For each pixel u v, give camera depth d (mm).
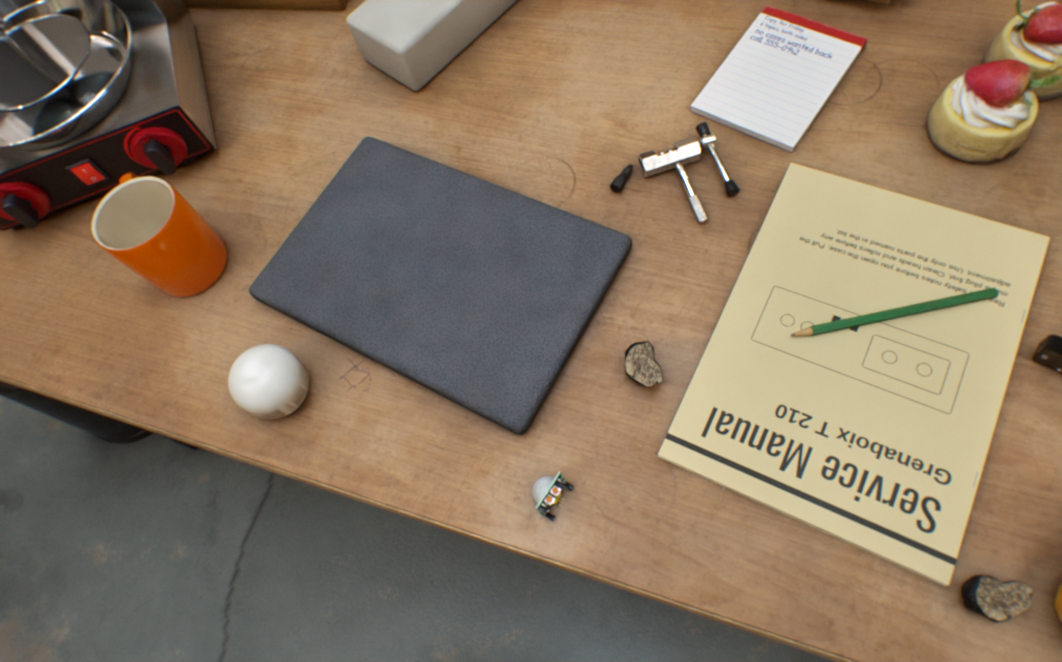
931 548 497
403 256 655
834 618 493
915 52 689
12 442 1599
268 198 736
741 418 557
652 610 1248
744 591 509
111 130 704
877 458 528
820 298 589
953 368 548
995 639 474
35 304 724
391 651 1286
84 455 1556
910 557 497
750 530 526
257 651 1322
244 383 586
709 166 669
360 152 717
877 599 494
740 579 513
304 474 600
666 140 690
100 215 644
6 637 1408
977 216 599
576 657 1235
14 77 698
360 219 681
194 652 1339
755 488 533
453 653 1268
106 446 1558
